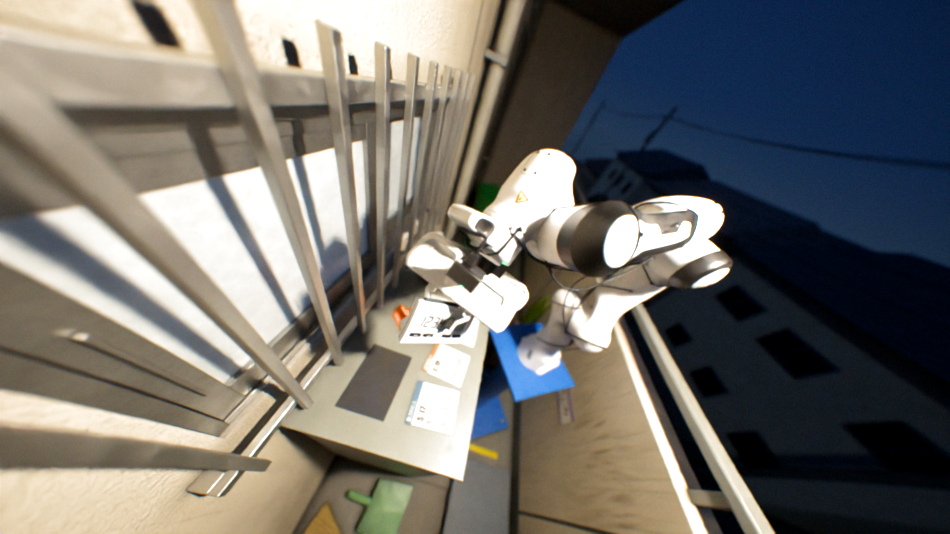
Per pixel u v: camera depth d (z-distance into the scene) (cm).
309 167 34.6
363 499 106.5
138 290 22.0
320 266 46.6
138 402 23.8
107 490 24.0
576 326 70.1
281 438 53.3
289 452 60.9
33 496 19.6
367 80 29.0
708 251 45.7
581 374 110.5
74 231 17.7
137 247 14.5
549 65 322.4
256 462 36.0
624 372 88.2
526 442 133.5
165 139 18.9
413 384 60.0
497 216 30.0
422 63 49.3
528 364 93.1
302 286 43.6
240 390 37.8
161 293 23.6
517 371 90.9
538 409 134.3
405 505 113.5
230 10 14.1
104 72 12.0
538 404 136.3
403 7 37.3
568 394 113.7
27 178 15.0
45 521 21.0
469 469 126.9
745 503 52.1
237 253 29.2
